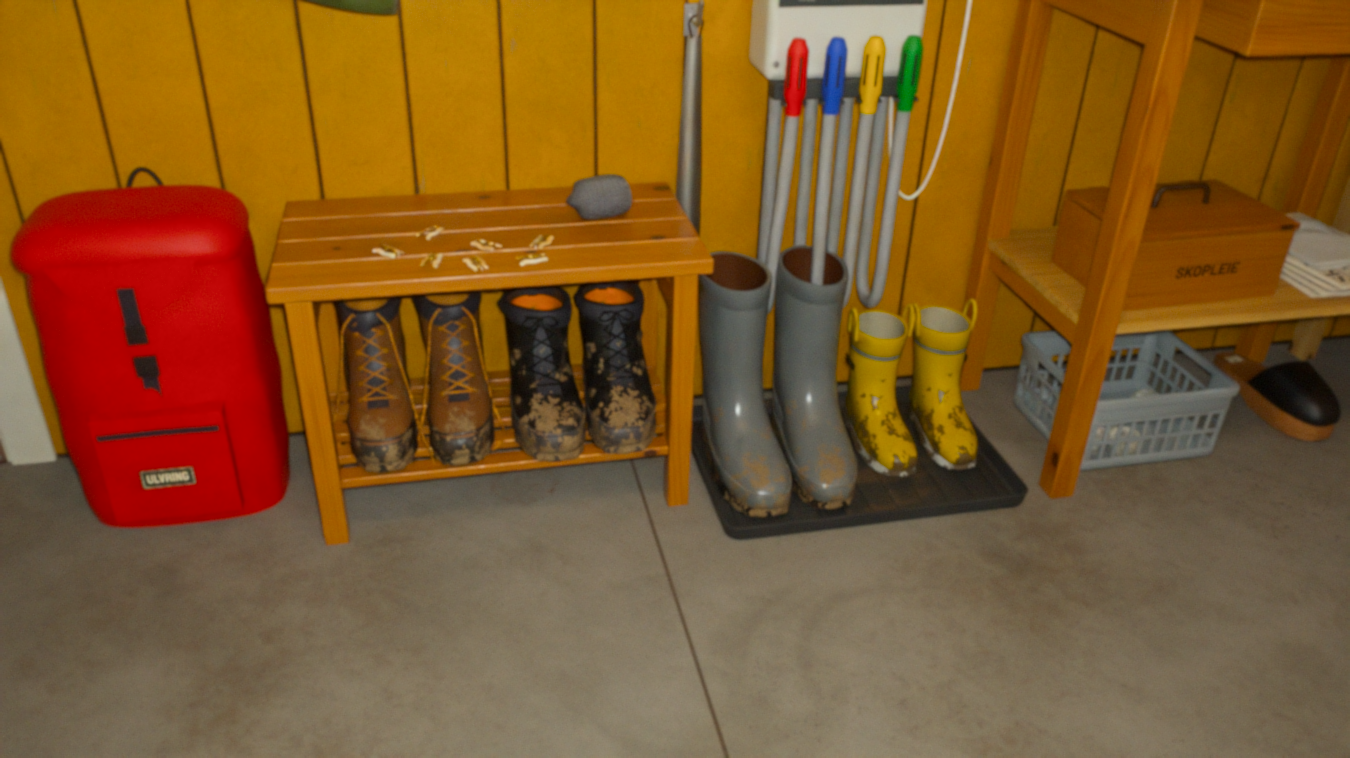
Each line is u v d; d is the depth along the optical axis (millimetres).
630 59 1741
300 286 1457
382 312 1679
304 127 1682
